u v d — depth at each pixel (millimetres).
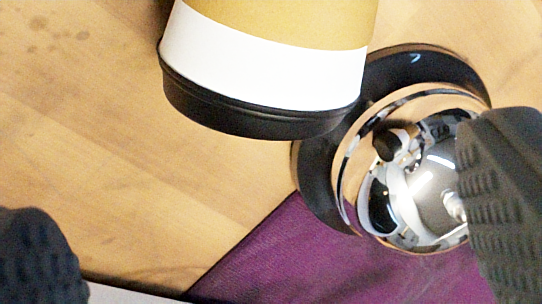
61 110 254
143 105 270
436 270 427
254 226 335
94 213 284
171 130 282
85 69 250
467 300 465
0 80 237
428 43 329
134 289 317
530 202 71
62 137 260
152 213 299
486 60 356
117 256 302
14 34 231
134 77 261
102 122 265
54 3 232
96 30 245
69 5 235
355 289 395
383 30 311
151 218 301
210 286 338
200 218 315
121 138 272
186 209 308
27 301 77
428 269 419
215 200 314
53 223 90
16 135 250
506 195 79
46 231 86
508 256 84
